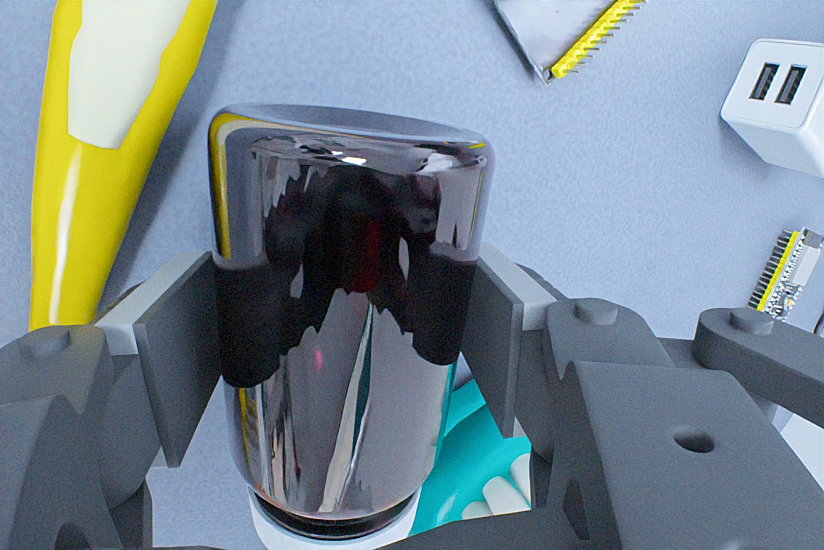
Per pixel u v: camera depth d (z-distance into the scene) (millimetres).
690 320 188
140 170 72
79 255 72
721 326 53
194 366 70
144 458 54
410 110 101
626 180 139
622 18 115
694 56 131
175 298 64
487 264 79
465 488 124
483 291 76
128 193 73
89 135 64
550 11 101
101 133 64
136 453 52
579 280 148
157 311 58
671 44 125
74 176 66
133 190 73
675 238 161
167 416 58
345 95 94
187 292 69
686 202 156
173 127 83
